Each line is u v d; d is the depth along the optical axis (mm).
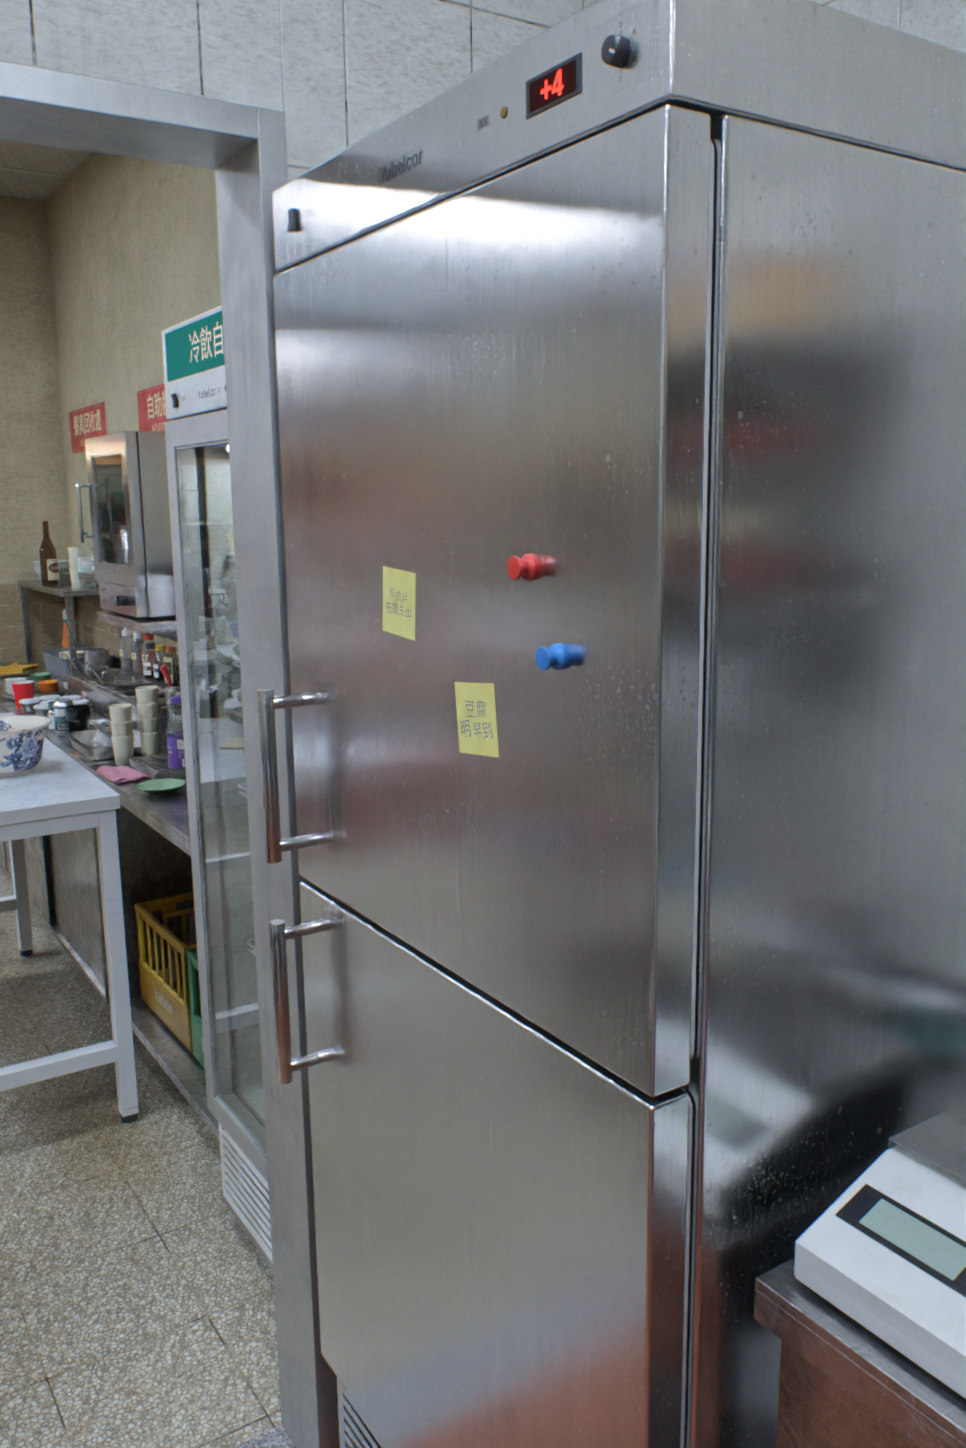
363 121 1558
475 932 1235
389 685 1338
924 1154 1098
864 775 1104
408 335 1213
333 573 1430
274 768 1542
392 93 1575
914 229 1029
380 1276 1553
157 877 3491
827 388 997
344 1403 1761
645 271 899
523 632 1096
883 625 1086
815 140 947
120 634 4866
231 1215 2587
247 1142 2315
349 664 1421
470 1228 1320
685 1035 1021
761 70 904
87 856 3554
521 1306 1242
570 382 994
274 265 1515
